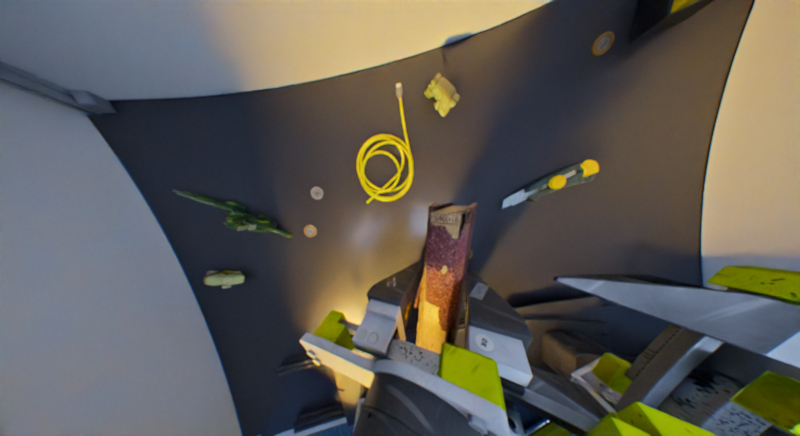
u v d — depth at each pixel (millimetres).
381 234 392
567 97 363
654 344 142
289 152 362
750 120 360
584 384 155
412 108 356
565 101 364
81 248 303
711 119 378
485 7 309
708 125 380
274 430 456
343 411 433
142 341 331
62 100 326
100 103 338
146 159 361
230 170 365
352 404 424
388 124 359
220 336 417
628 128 375
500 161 376
